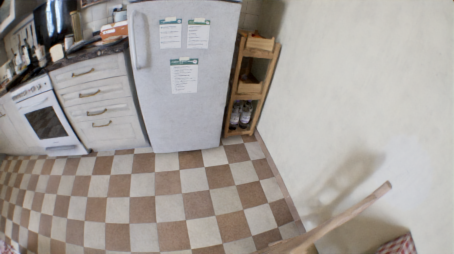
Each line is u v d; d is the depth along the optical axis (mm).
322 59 663
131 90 824
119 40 596
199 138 1181
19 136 539
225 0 600
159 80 772
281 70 1026
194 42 680
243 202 1050
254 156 1365
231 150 1379
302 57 802
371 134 460
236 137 1500
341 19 475
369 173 466
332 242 611
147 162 1155
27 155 754
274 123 1201
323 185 736
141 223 814
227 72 861
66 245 478
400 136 329
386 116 385
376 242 354
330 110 673
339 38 526
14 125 454
